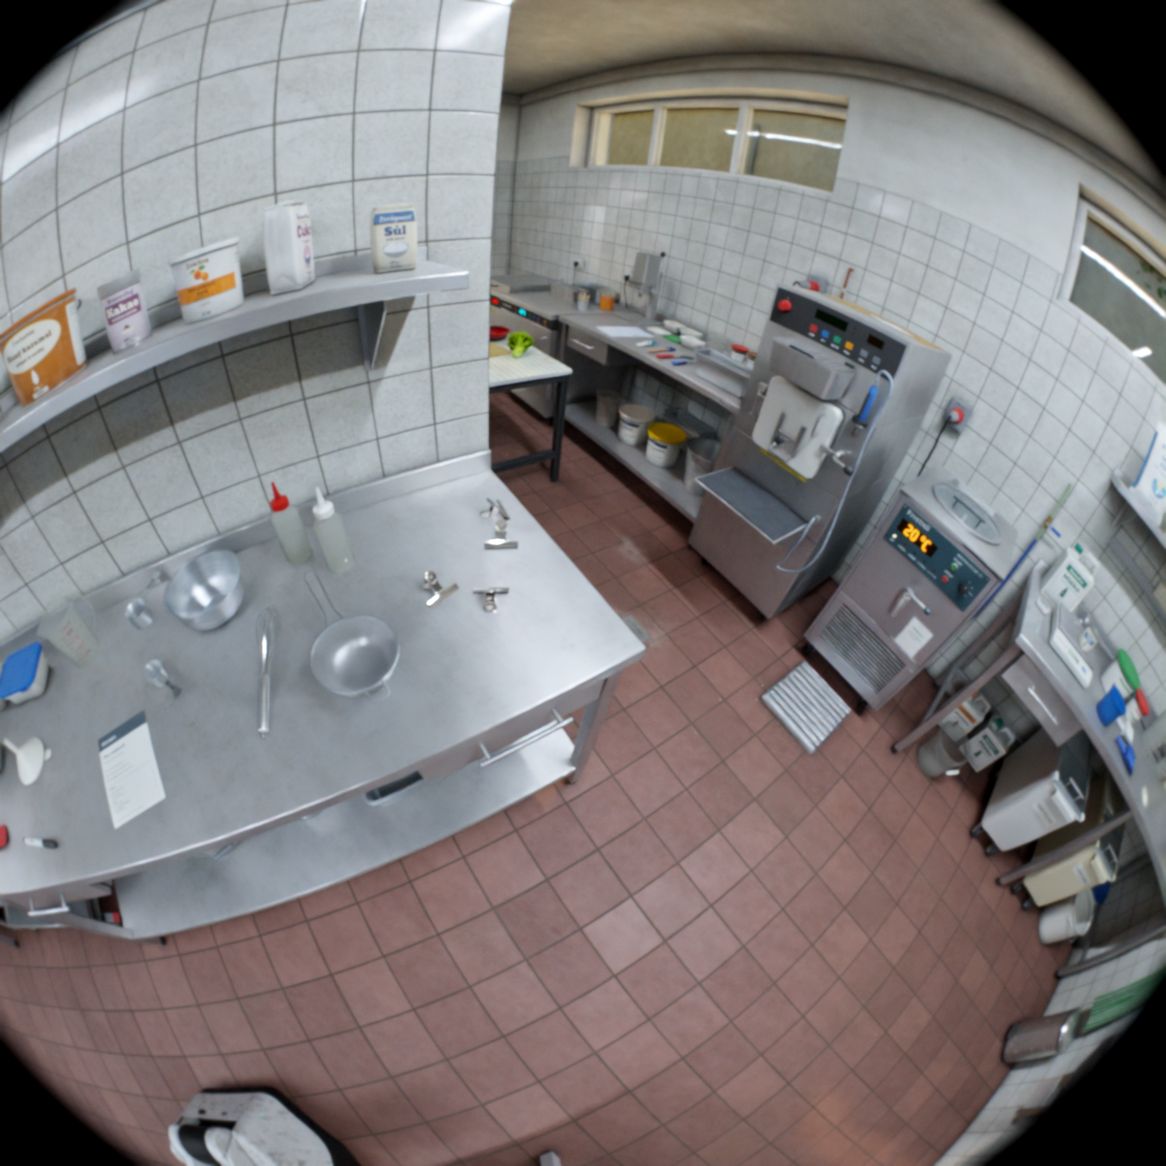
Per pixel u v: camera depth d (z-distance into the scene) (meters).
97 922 0.520
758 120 3.131
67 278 0.319
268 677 0.696
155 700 0.632
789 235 1.710
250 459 0.829
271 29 0.208
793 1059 0.732
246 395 0.735
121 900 0.705
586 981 1.004
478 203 0.718
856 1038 0.734
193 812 0.513
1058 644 0.894
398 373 0.909
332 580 0.897
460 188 0.675
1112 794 0.714
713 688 1.804
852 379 1.208
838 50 0.717
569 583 0.950
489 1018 0.892
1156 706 0.600
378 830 1.124
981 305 1.073
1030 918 0.837
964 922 0.962
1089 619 0.948
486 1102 0.668
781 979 0.971
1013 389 1.108
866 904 1.127
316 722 0.674
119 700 0.608
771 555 1.809
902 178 1.041
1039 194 0.510
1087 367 0.732
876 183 1.165
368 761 0.642
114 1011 0.436
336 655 0.753
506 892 1.199
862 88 0.842
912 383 1.161
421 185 0.633
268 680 0.692
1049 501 1.109
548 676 0.789
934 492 1.280
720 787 1.497
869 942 1.014
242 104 0.317
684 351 2.254
